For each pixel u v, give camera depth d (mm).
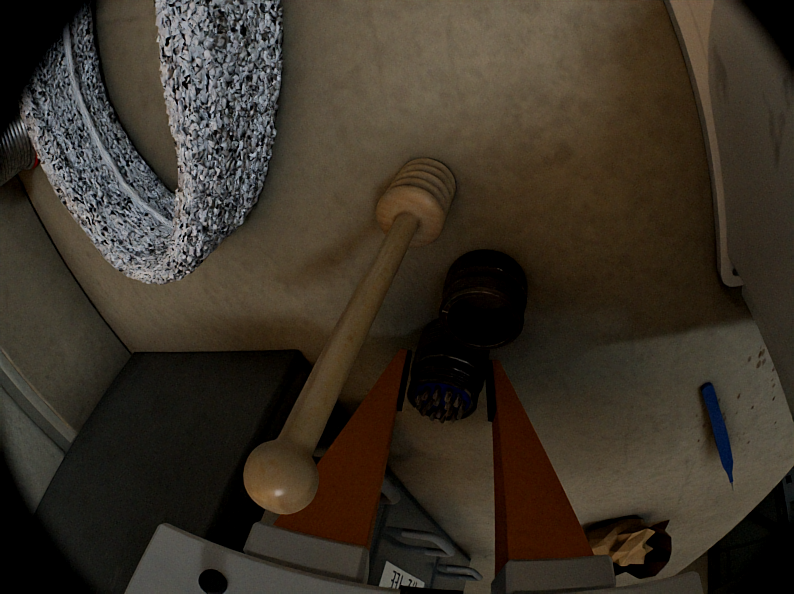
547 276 144
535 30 90
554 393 187
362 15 97
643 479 231
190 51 71
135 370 263
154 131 138
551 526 94
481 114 111
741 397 158
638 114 97
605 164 111
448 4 90
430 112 115
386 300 172
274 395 189
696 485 228
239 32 82
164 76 72
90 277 236
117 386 254
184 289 206
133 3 96
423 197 107
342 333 75
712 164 93
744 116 63
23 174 180
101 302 255
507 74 101
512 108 108
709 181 101
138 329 260
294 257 168
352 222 149
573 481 248
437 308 168
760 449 185
